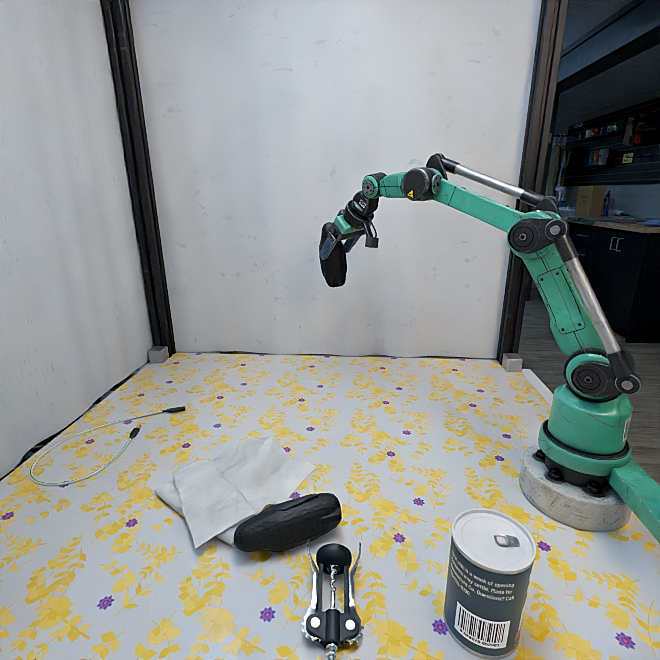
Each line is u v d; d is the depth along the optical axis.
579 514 0.545
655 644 0.411
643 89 3.958
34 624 0.436
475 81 0.926
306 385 0.971
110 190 0.946
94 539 0.543
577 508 0.543
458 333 1.111
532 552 0.387
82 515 0.584
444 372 1.034
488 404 0.877
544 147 0.905
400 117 0.955
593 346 0.529
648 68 3.442
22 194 0.697
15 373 0.703
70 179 0.818
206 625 0.433
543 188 4.110
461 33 0.898
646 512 0.468
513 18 0.879
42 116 0.742
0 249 0.665
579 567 0.496
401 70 0.926
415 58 0.914
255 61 0.941
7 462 0.672
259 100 0.965
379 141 0.977
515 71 0.908
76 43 0.832
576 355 0.540
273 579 0.484
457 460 0.695
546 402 0.883
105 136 0.922
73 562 0.509
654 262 3.018
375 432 0.779
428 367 1.064
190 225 1.073
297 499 0.531
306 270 1.084
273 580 0.483
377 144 0.979
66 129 0.807
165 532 0.553
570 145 5.451
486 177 0.640
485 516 0.430
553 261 0.543
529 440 0.749
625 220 3.567
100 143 0.910
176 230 1.074
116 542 0.538
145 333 1.104
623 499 0.509
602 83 3.964
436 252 1.048
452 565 0.406
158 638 0.421
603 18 2.735
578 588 0.470
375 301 1.101
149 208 1.018
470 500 0.605
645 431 2.038
